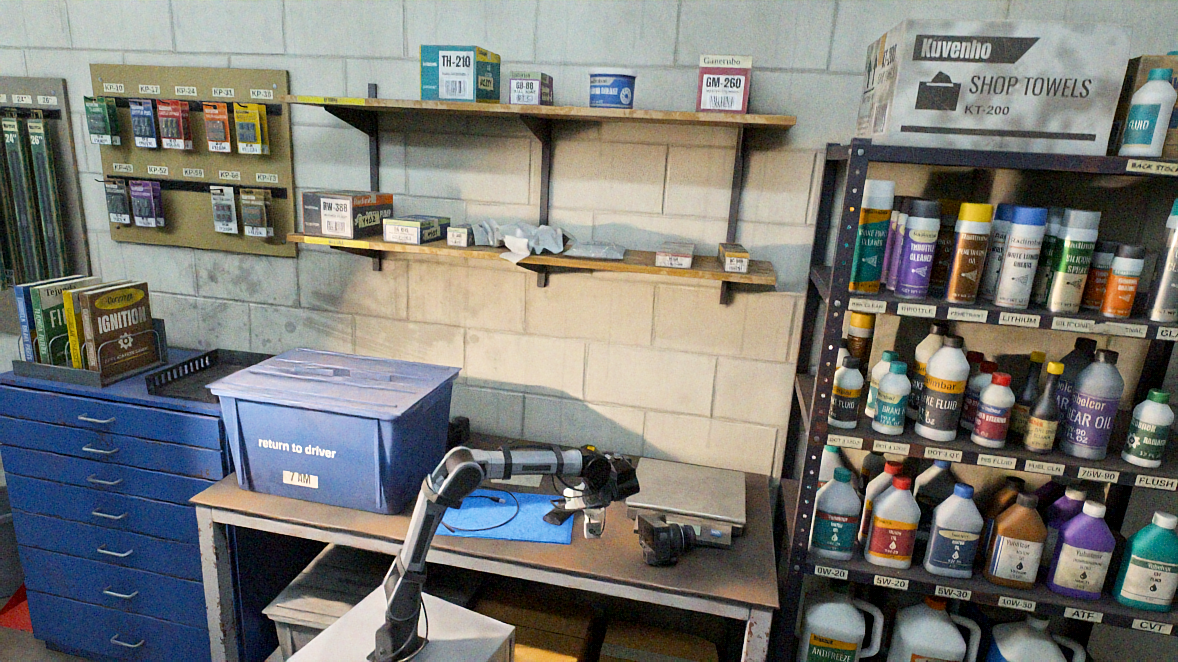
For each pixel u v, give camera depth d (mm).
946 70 1380
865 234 1488
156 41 2220
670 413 2143
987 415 1520
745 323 2021
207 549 1820
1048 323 1411
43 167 2342
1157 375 1791
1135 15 1638
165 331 2491
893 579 1616
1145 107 1314
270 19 2116
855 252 1515
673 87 1907
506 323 2188
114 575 2184
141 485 2067
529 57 1972
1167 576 1510
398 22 2031
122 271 2470
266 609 1946
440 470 1351
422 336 2265
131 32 2232
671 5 1857
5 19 2325
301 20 2096
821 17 1784
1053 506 1641
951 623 1696
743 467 2129
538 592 2409
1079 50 1329
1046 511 1649
